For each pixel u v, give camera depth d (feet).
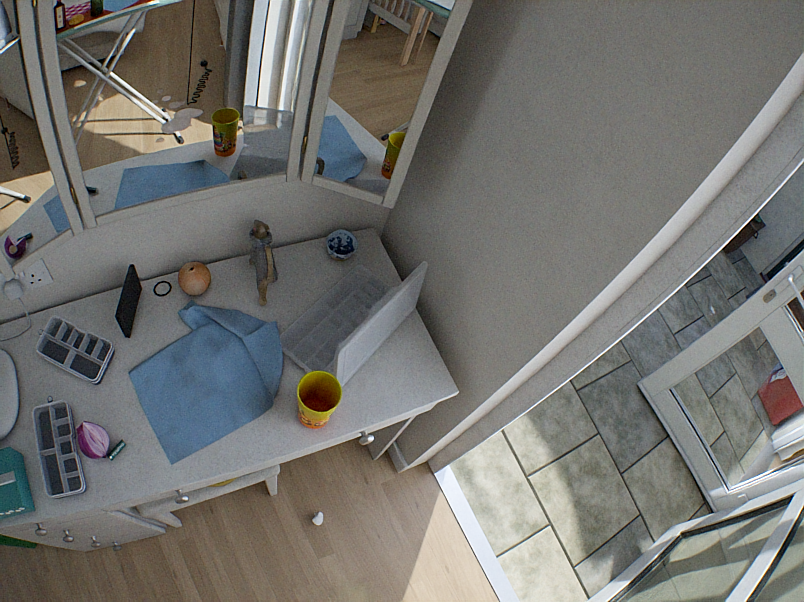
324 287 3.516
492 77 2.417
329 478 5.097
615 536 5.565
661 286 2.216
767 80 1.101
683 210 1.699
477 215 2.916
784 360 4.579
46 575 3.244
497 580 4.879
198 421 2.711
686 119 1.491
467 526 5.185
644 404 6.920
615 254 2.039
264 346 3.064
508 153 2.504
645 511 5.873
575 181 2.137
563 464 5.979
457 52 2.605
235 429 2.764
